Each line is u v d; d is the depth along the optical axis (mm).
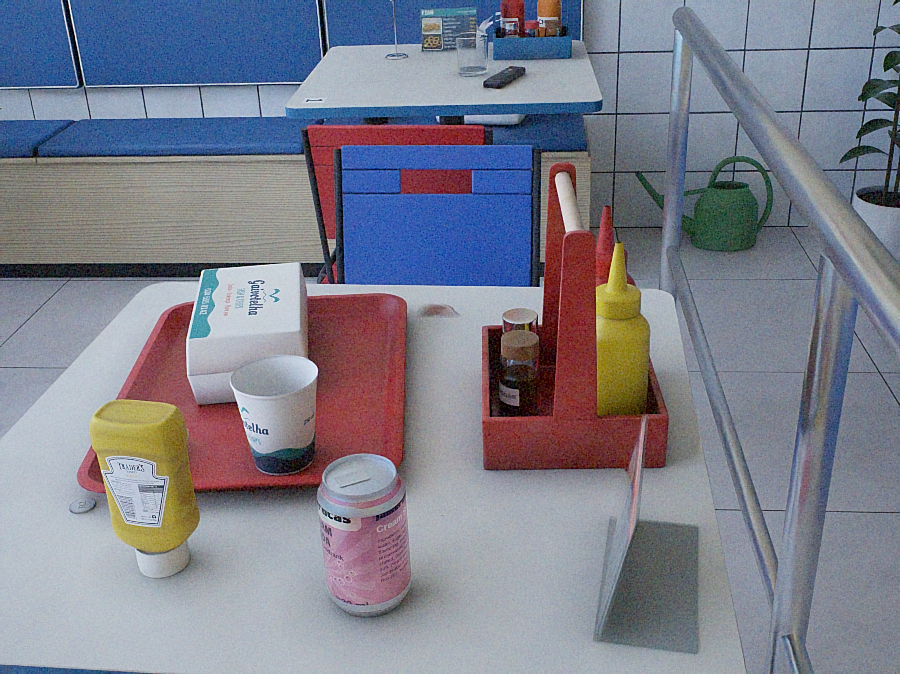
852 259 826
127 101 3540
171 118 3394
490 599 799
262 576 833
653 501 907
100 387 1130
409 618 783
